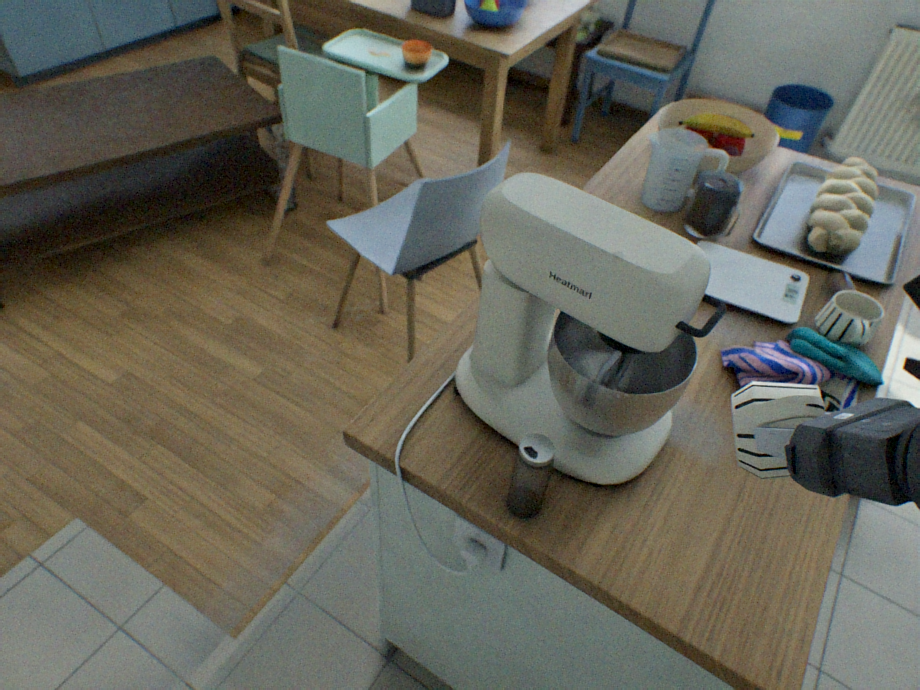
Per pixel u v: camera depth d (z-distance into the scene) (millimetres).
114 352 2303
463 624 1259
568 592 963
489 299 972
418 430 1024
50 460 1997
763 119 1637
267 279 2615
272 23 3074
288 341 2389
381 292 2481
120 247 2690
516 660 1217
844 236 1344
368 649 1675
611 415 883
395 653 1672
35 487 1935
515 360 1017
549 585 983
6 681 1596
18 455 2004
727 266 1331
